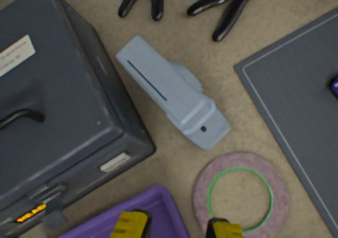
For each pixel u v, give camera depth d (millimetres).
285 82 541
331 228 477
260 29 576
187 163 559
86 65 496
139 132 540
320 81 526
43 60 514
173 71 469
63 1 580
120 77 632
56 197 514
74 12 603
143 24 644
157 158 576
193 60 598
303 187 502
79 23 591
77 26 569
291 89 536
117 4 672
